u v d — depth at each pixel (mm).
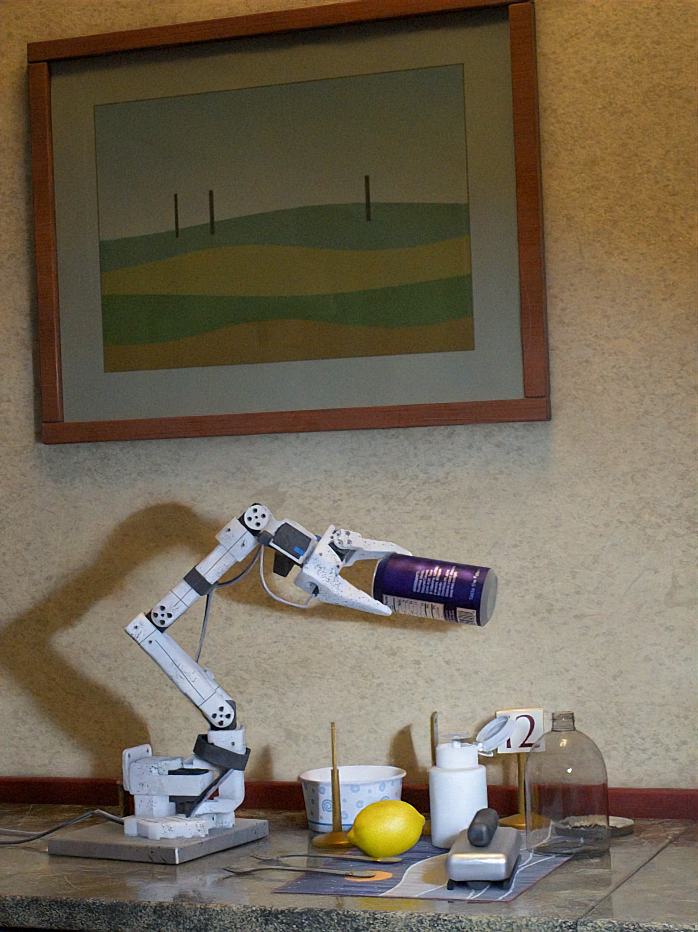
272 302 2308
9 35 2436
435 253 2238
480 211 2219
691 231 2147
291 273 2299
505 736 2039
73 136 2396
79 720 2415
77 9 2403
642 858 1941
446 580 2060
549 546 2207
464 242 2226
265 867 1936
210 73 2332
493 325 2216
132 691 2389
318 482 2302
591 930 1687
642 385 2168
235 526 2064
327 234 2283
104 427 2375
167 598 2056
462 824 2016
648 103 2162
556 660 2206
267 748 2329
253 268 2316
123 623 2392
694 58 2143
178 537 2365
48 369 2401
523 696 2220
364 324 2269
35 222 2404
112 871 1982
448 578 2061
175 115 2348
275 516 2321
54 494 2423
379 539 2277
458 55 2226
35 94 2402
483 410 2210
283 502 2318
